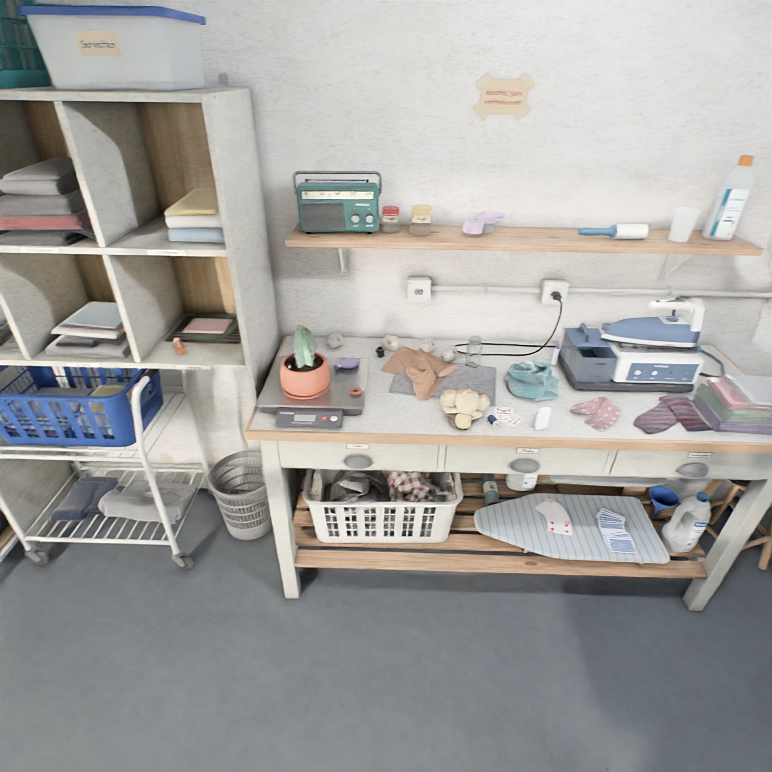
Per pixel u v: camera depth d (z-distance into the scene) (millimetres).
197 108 1520
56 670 1709
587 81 1463
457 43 1422
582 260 1765
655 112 1503
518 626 1863
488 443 1443
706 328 1901
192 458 2347
